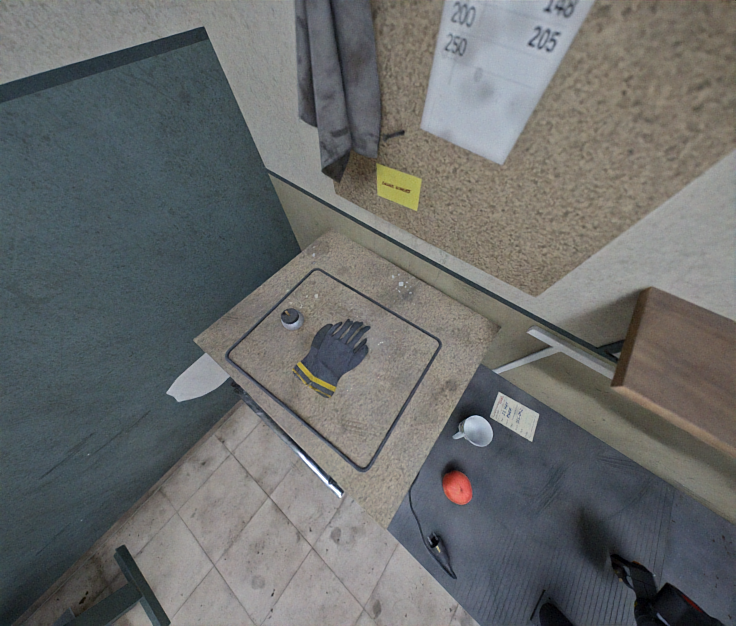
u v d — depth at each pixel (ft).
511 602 1.853
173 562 4.089
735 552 1.978
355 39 0.954
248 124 2.224
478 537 2.030
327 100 1.086
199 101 1.900
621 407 1.894
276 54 1.505
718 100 0.678
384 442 1.577
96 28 1.394
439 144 1.225
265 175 2.654
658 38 0.667
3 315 1.732
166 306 2.607
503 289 1.733
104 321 2.235
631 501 2.140
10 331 1.805
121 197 1.854
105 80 1.513
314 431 1.612
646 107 0.761
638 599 1.491
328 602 3.842
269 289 2.206
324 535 4.218
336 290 2.197
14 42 1.237
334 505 4.411
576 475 2.232
